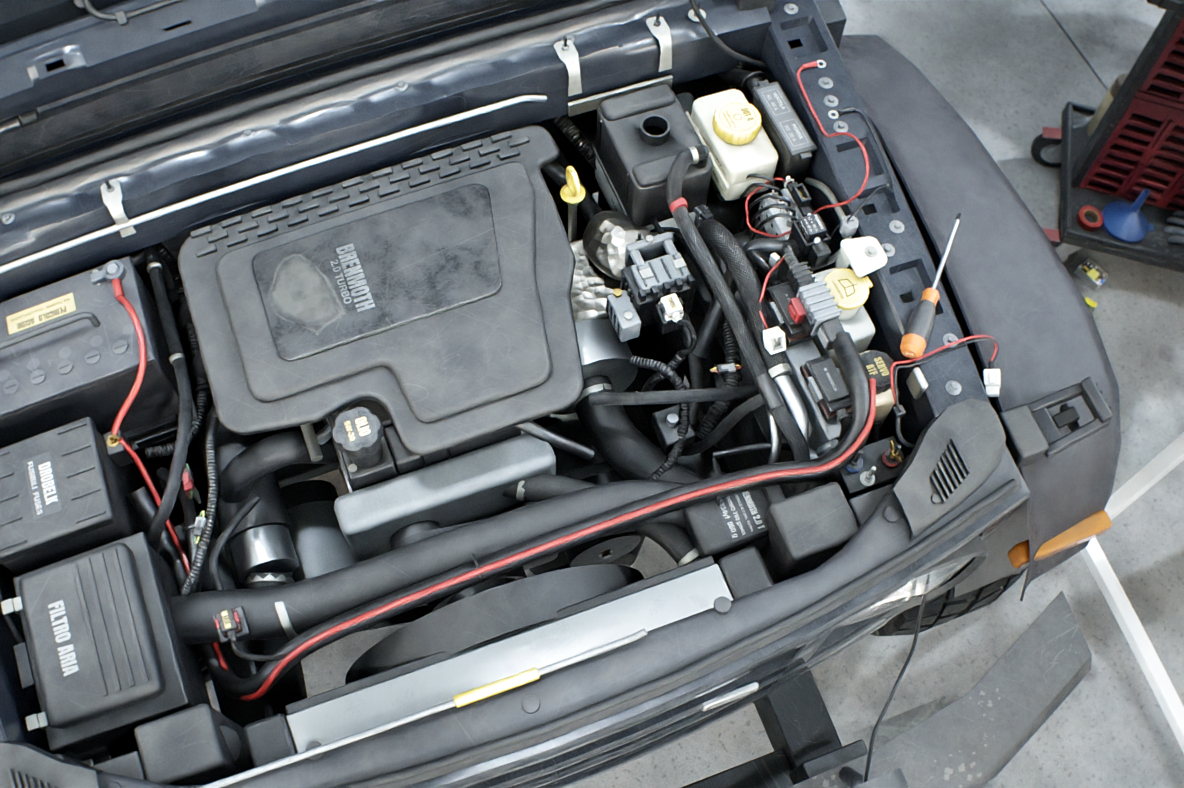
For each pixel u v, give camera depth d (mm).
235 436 1638
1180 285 2728
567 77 1566
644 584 1429
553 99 1598
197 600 1450
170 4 1319
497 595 1412
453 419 1438
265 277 1486
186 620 1444
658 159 1570
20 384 1465
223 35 1380
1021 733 1646
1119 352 2658
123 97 1432
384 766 1284
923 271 1495
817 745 1735
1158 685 2159
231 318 1474
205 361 1470
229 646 1775
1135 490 2023
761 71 1682
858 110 1557
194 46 1380
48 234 1465
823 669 2394
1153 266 2746
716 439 1570
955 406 1420
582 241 1665
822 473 1441
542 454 1527
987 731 1646
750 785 1741
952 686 2380
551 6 1561
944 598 1900
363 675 1478
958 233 1570
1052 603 1710
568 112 1617
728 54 1635
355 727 1357
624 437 1621
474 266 1490
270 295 1477
